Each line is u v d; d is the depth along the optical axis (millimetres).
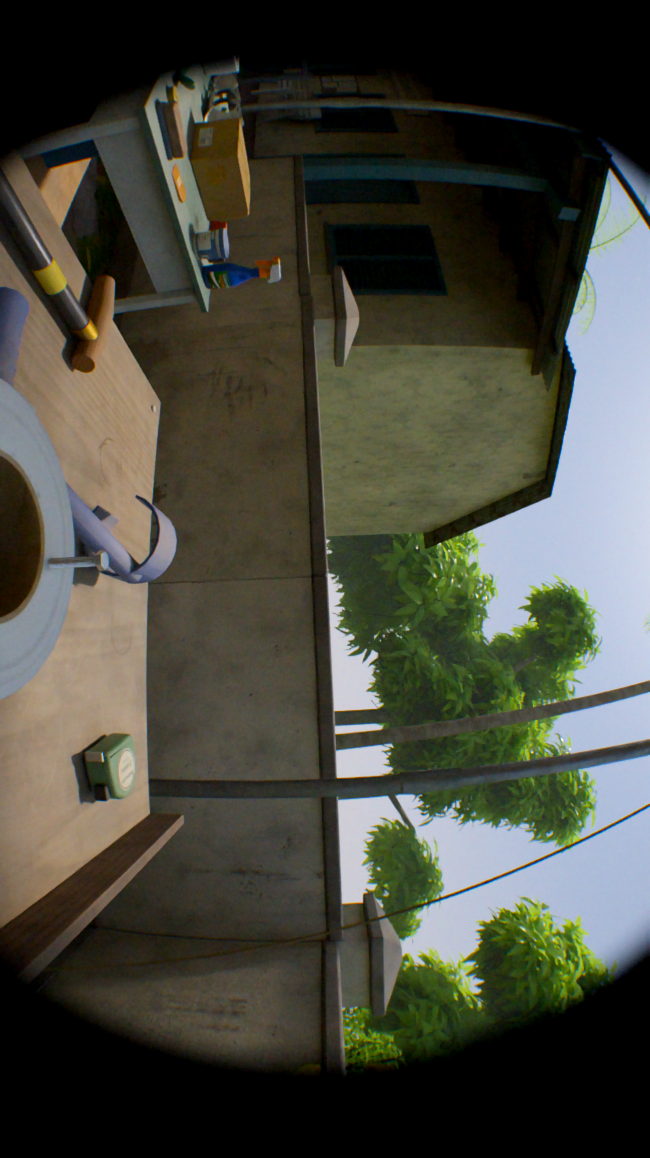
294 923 1335
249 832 1417
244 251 2011
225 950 1263
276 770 1467
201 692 1533
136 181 820
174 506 1691
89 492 471
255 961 1202
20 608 198
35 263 314
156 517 452
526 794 12475
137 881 1375
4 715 304
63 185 1242
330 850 1380
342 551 18545
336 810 1414
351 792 938
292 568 1625
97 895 321
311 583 1614
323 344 2054
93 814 418
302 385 1802
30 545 219
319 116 5152
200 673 1548
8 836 282
